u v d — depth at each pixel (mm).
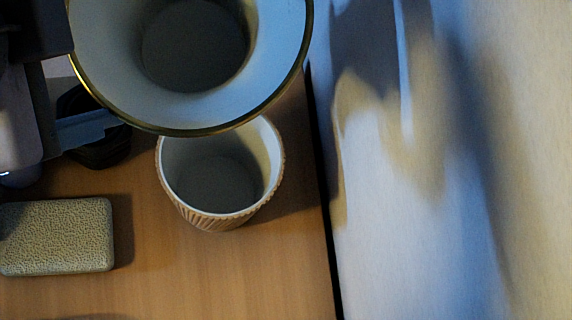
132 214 1000
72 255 960
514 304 511
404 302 746
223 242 1001
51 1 534
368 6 773
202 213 892
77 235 966
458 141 582
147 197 1006
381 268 812
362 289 896
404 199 719
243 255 1000
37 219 966
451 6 570
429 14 615
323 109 1007
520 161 486
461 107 570
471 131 557
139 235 996
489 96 522
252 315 985
